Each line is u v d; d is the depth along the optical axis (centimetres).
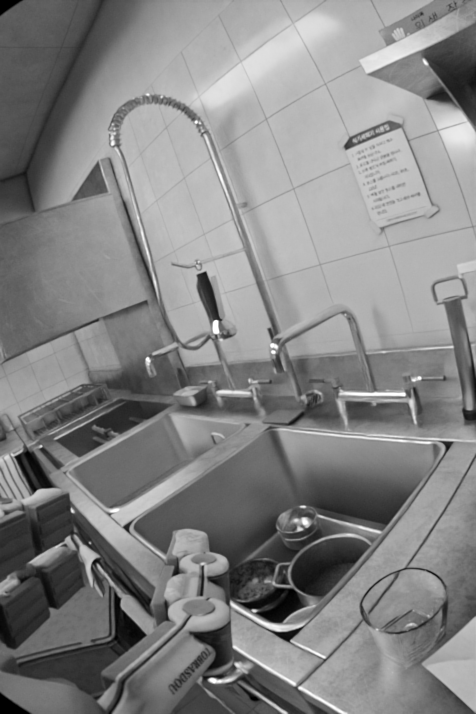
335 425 90.0
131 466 135.3
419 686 24.8
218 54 85.9
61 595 11.5
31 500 11.6
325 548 80.0
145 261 154.5
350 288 92.2
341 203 84.1
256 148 93.4
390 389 84.5
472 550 39.6
